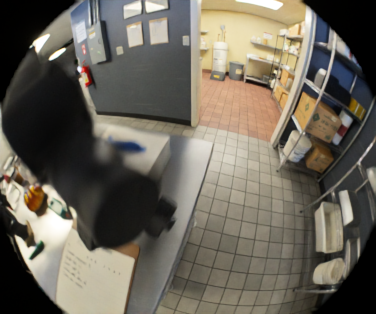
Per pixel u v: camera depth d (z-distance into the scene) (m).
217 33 2.925
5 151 0.595
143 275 0.204
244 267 0.818
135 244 0.246
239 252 0.909
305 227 0.948
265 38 2.499
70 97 0.059
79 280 0.158
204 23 2.737
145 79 1.563
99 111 2.313
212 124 2.000
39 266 0.130
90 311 0.106
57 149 0.067
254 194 1.253
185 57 1.218
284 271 0.717
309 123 0.895
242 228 1.045
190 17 0.824
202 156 0.411
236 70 3.368
